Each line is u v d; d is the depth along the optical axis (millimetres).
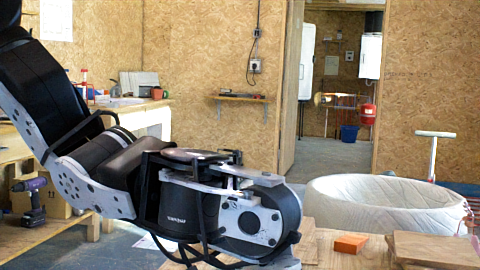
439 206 1527
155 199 512
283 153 5329
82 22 4170
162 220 490
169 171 471
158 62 5349
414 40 4821
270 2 5045
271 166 5243
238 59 5177
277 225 425
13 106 561
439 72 4811
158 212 521
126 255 3110
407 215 1271
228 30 5161
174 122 5394
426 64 4825
